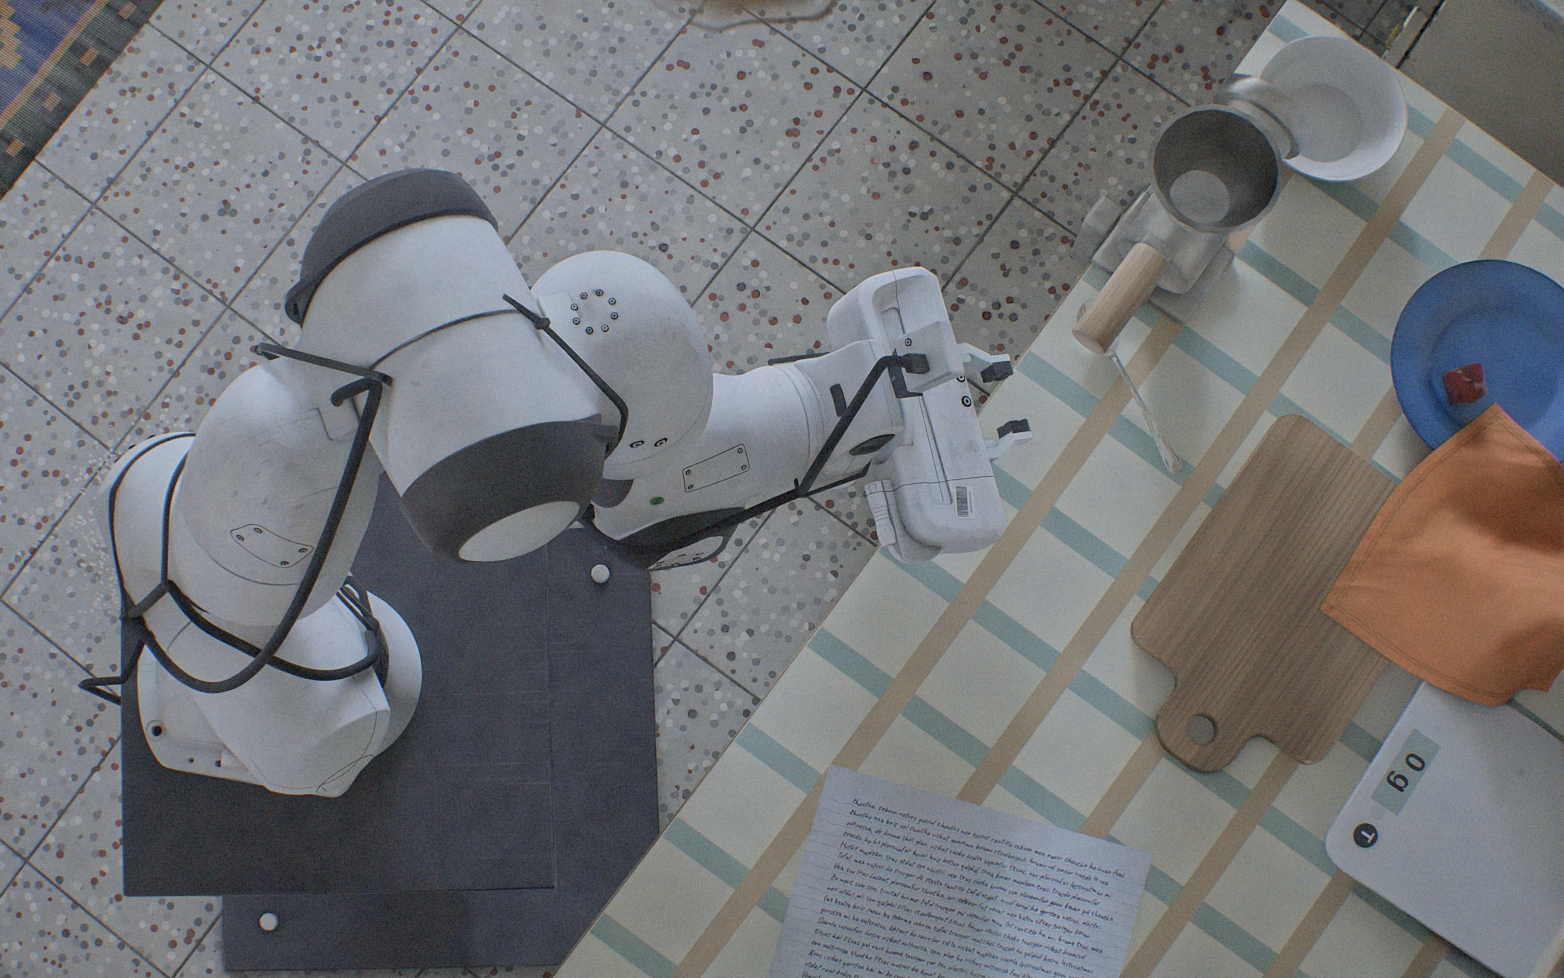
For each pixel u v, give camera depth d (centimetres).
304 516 126.6
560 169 257.3
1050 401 175.5
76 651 246.1
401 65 259.6
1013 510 173.8
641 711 244.3
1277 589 171.3
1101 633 172.1
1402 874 167.0
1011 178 257.7
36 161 257.2
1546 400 175.2
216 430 126.0
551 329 126.5
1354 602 171.0
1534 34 189.7
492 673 184.8
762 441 155.8
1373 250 178.2
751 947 167.3
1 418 251.1
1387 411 175.6
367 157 257.4
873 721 170.6
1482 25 194.1
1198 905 168.2
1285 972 167.2
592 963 166.9
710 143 258.1
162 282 254.4
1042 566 173.0
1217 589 171.2
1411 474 172.9
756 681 246.4
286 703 145.5
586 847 241.4
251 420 125.1
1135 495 174.1
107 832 242.3
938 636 171.9
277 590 133.9
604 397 130.1
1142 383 175.8
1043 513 173.8
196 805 182.4
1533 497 173.1
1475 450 173.0
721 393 155.4
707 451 153.7
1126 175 257.9
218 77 259.2
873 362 155.4
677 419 136.7
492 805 182.7
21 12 260.2
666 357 131.3
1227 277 177.6
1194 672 170.0
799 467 157.7
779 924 167.6
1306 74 179.8
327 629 148.5
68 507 249.1
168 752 182.3
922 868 168.4
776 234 256.1
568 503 124.5
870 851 168.6
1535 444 173.4
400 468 123.9
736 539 249.4
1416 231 178.5
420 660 184.8
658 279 132.2
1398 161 179.7
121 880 241.4
